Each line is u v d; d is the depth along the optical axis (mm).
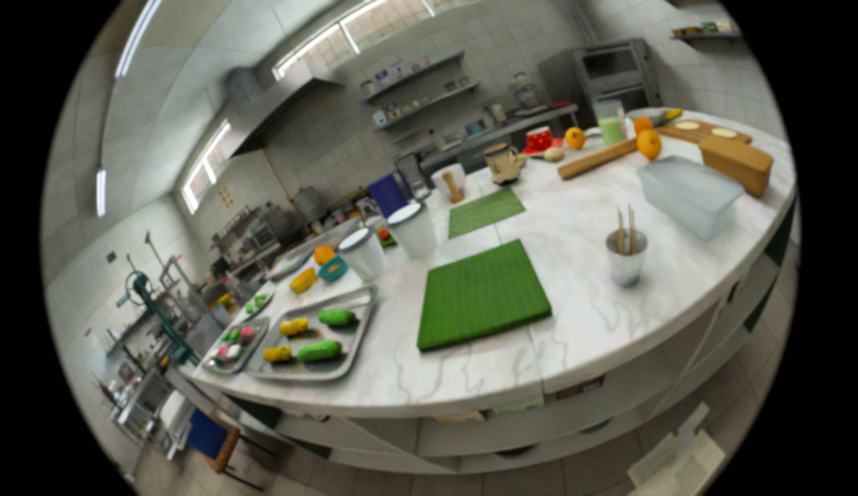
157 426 1134
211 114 2286
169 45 703
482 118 2284
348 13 1852
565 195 423
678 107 1017
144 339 1887
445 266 393
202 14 720
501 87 2100
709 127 263
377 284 476
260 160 2741
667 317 136
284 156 2692
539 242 346
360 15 2579
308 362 340
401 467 651
